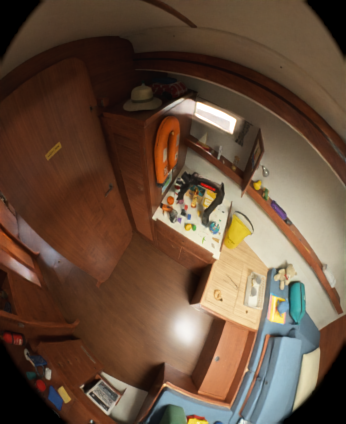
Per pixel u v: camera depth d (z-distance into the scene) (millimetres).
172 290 1583
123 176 1151
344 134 181
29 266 1086
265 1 65
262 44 256
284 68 291
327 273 543
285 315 808
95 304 1352
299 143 715
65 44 336
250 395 425
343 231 452
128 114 793
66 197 711
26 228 1678
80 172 773
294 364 375
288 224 897
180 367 1047
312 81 194
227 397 565
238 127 1096
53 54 307
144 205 1257
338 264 483
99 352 1017
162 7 203
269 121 870
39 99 331
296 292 800
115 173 1204
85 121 668
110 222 1300
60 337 828
